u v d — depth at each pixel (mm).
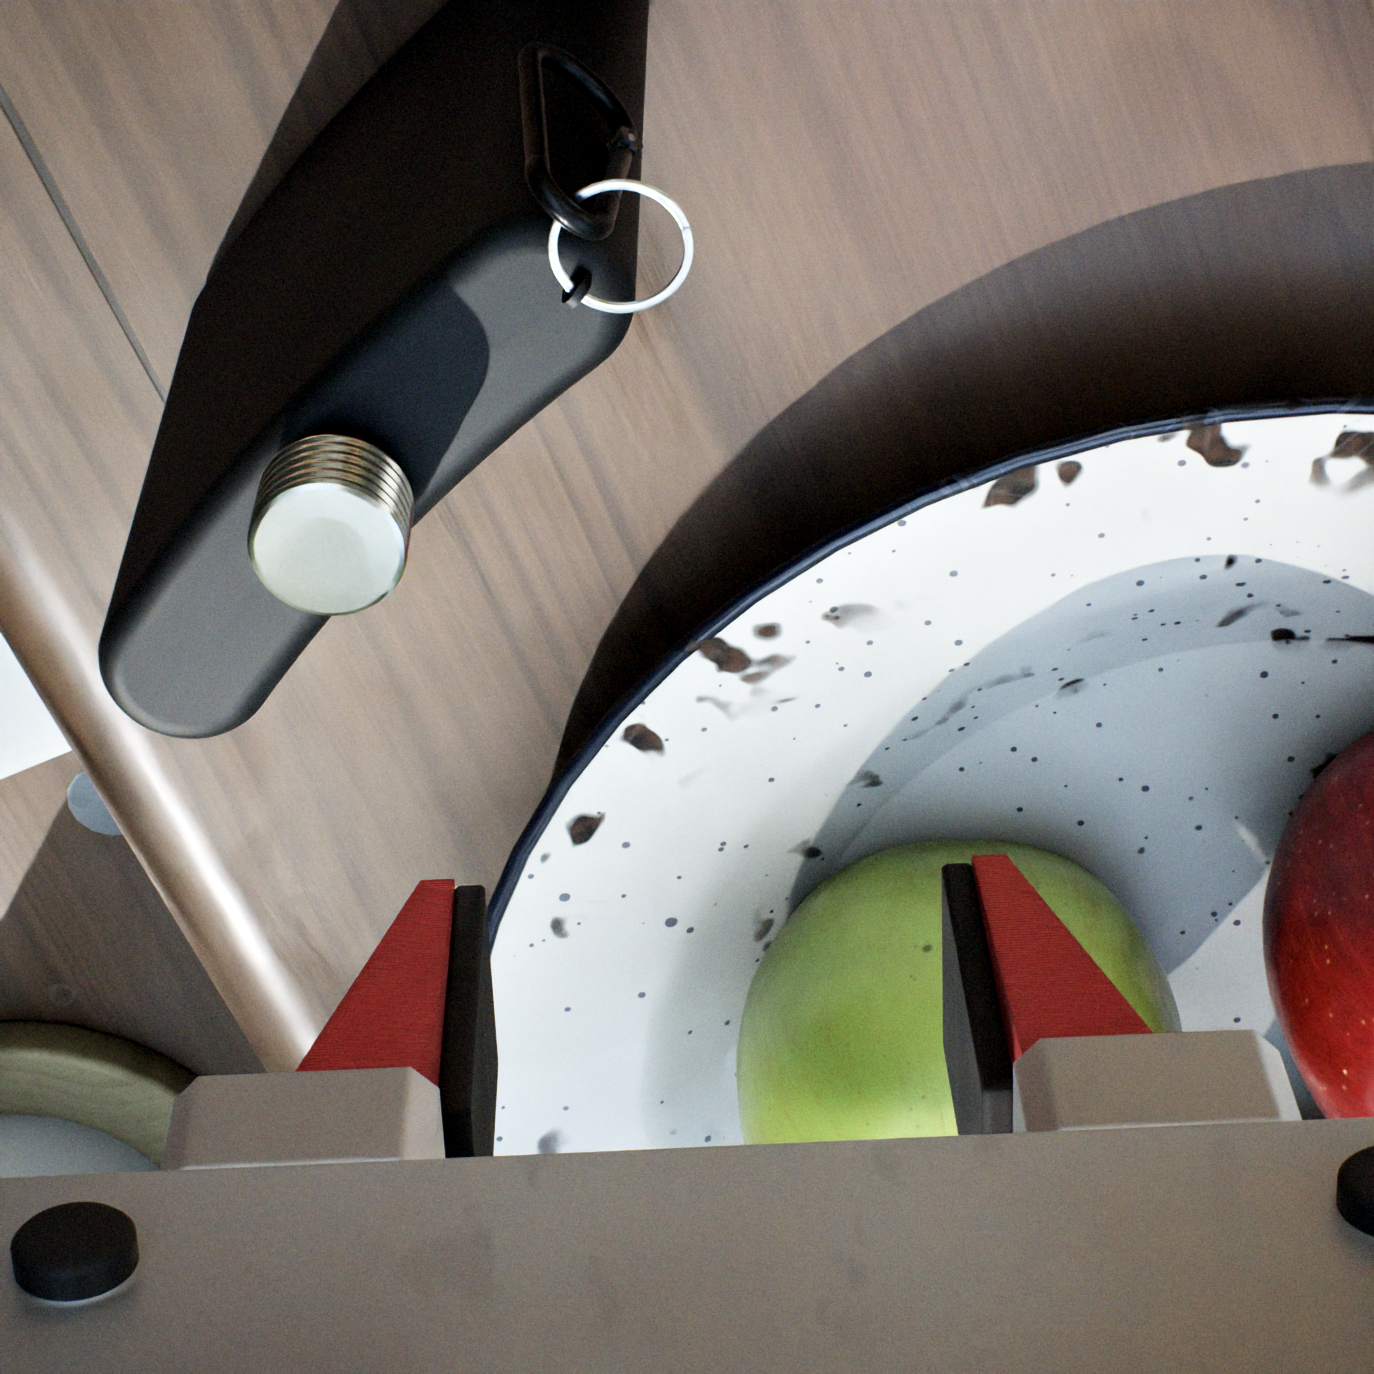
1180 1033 185
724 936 568
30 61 488
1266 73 489
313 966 585
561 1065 574
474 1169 167
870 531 507
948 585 518
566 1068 575
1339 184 499
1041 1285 157
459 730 556
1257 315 511
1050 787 560
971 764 557
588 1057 574
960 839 566
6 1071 989
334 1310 157
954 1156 166
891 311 511
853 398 520
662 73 489
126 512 532
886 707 536
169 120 493
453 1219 163
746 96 491
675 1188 165
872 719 538
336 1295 158
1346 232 503
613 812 542
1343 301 510
